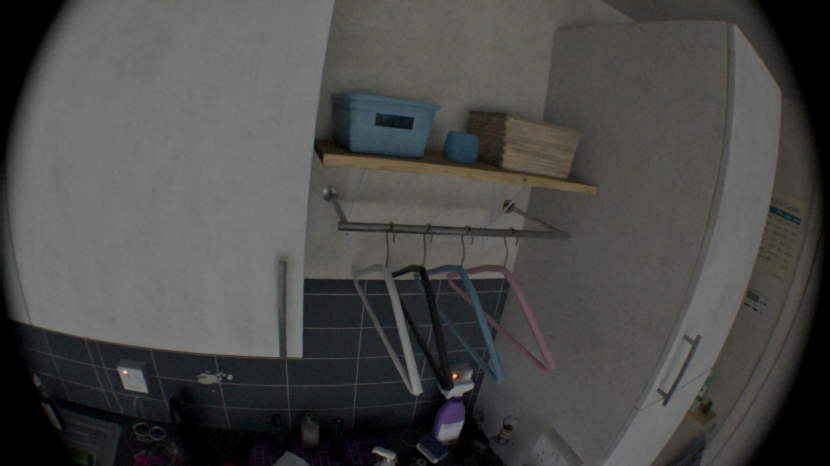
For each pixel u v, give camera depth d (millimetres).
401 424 1199
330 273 959
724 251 553
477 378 1234
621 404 671
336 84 822
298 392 1032
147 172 454
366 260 979
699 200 543
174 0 386
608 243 776
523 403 1014
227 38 437
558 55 931
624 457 708
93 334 479
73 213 418
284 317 550
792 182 910
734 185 504
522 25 909
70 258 432
